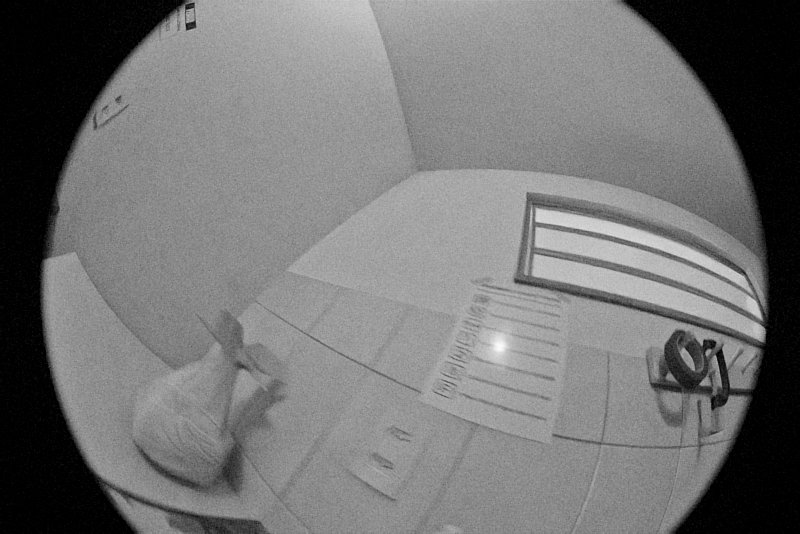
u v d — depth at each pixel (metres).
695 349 0.116
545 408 0.238
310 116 0.622
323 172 0.769
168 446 0.107
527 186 0.825
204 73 0.212
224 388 0.237
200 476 0.129
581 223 0.630
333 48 0.529
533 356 0.302
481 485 0.189
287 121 0.555
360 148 0.897
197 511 0.080
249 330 0.526
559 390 0.248
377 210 0.940
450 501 0.182
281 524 0.160
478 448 0.229
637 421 0.153
